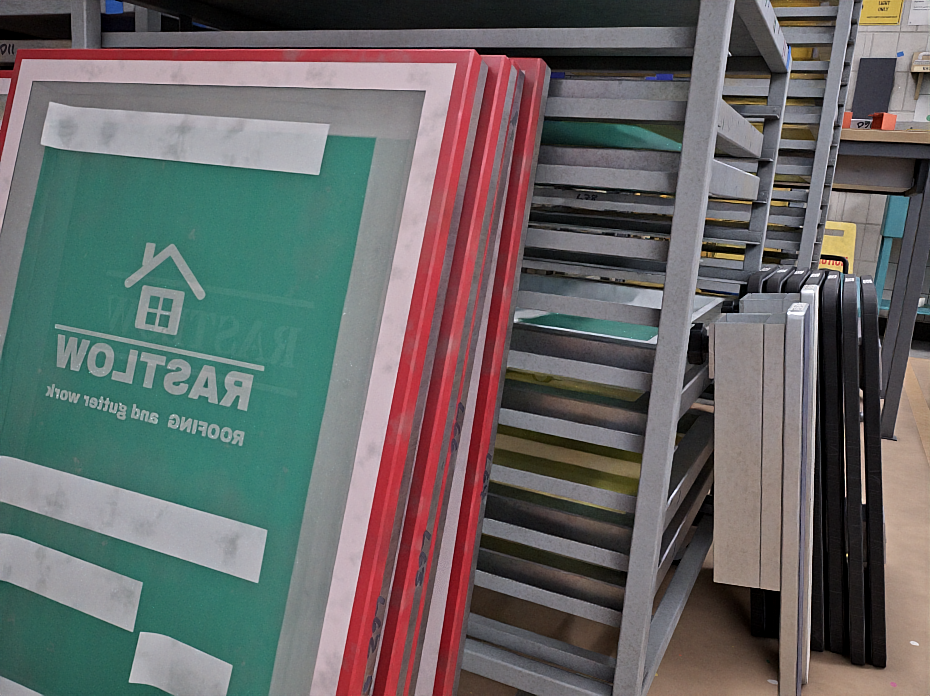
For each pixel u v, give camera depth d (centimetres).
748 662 118.4
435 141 69.8
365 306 75.7
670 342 78.5
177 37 102.3
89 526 80.8
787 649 86.0
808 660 115.6
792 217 180.0
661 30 77.1
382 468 68.4
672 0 98.8
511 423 90.3
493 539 98.9
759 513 85.5
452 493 82.4
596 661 90.3
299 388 72.8
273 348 74.4
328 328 72.2
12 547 84.6
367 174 72.4
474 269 73.8
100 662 78.5
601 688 89.0
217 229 78.6
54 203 88.1
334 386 76.2
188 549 75.6
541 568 93.2
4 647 83.9
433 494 73.4
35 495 84.2
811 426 106.1
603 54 83.5
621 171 80.7
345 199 73.0
